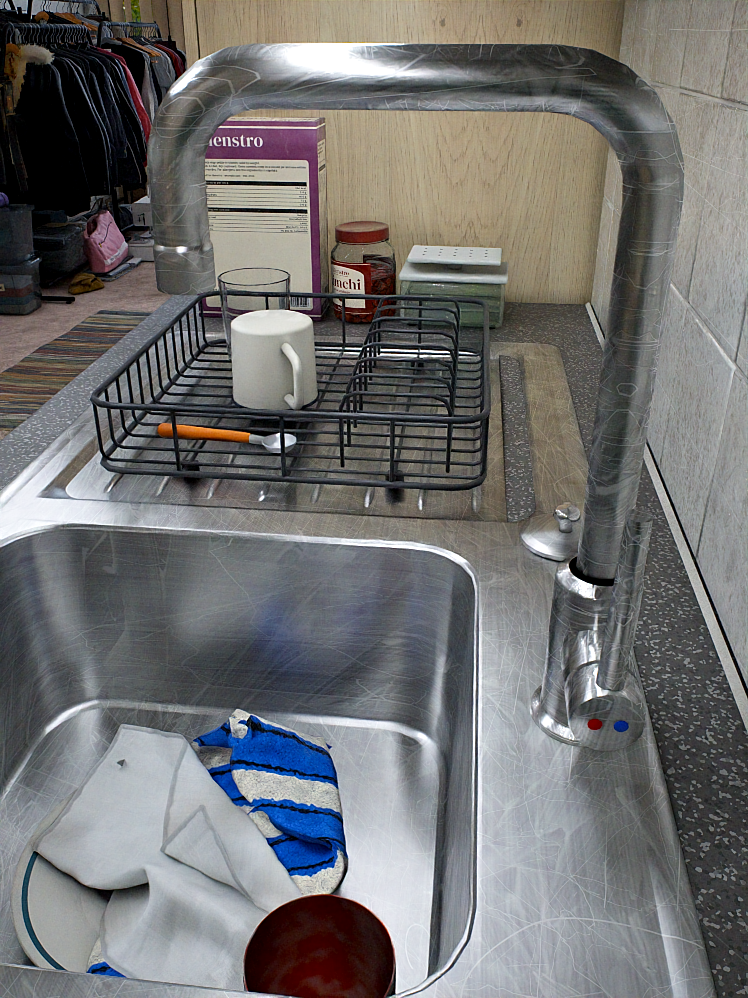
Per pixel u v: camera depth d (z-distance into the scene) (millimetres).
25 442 833
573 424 862
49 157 4418
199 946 518
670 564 641
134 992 350
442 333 859
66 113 4300
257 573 687
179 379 997
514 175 1215
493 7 1124
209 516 700
